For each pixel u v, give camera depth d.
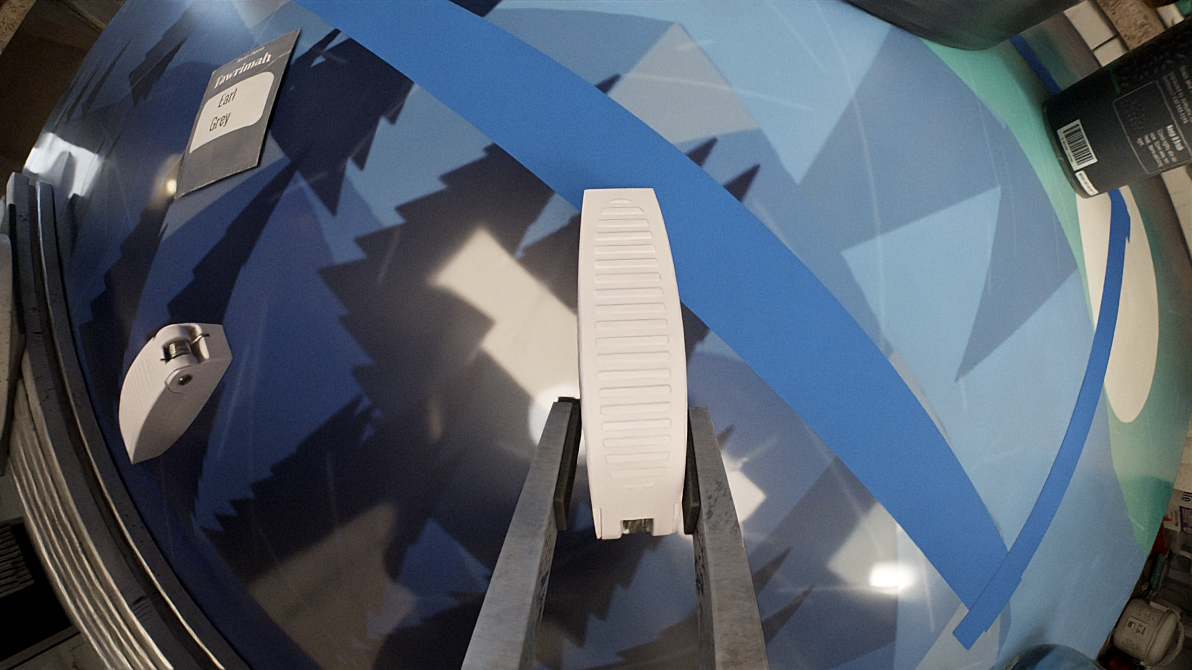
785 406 0.118
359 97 0.123
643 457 0.086
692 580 0.114
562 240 0.120
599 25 0.125
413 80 0.123
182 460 0.114
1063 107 0.108
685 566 0.115
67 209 0.122
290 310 0.118
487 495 0.116
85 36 0.288
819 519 0.115
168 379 0.089
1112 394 0.118
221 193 0.121
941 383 0.118
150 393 0.086
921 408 0.117
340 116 0.123
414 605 0.113
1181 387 0.119
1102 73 0.073
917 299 0.120
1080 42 0.140
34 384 0.076
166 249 0.120
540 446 0.094
